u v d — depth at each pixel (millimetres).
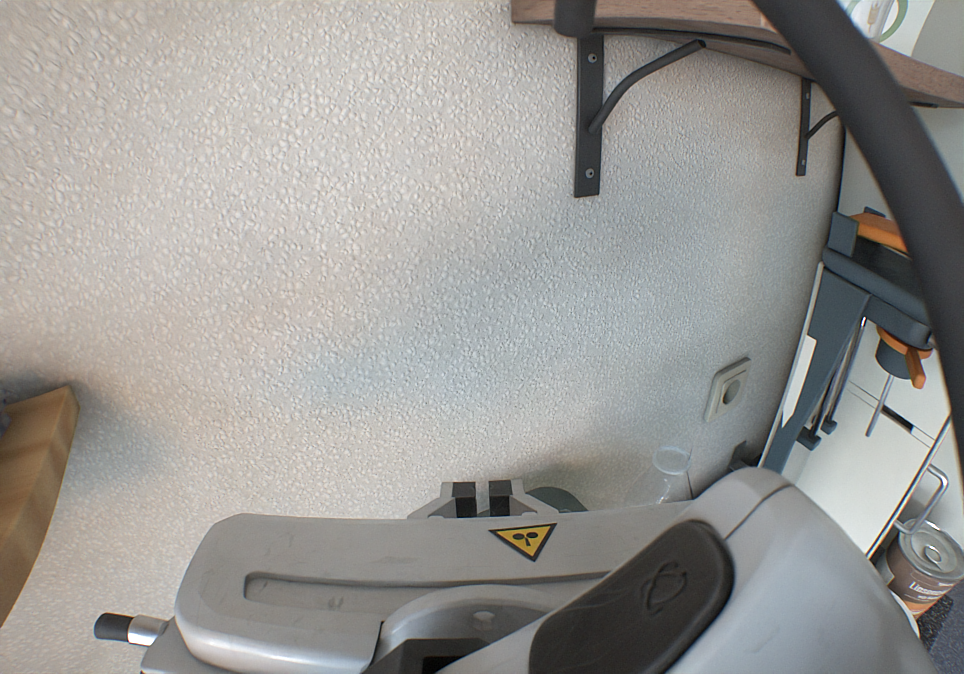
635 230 457
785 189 564
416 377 406
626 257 467
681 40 341
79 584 304
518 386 469
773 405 825
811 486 537
